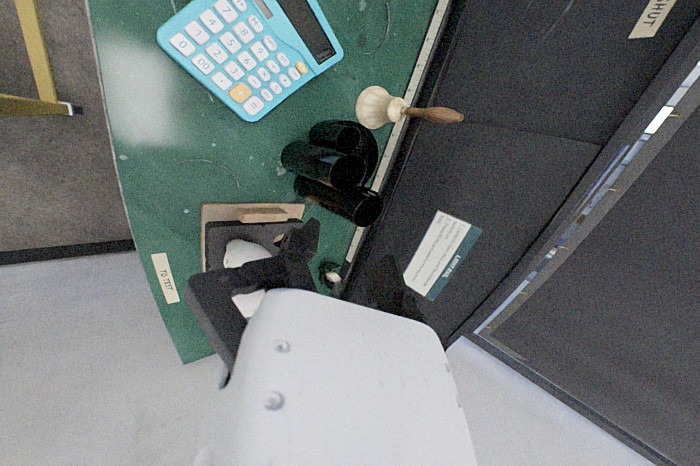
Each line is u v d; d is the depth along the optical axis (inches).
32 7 12.16
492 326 24.37
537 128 10.09
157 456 11.59
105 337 17.86
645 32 6.58
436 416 2.74
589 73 8.08
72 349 15.97
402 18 10.78
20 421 10.99
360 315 3.73
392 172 17.35
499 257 12.58
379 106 12.42
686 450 13.08
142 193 8.85
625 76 7.33
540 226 10.73
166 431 12.98
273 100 9.47
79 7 16.50
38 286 20.34
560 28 8.28
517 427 18.15
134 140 7.58
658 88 6.53
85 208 26.36
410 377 3.08
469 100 12.06
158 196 9.36
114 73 6.11
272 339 2.54
